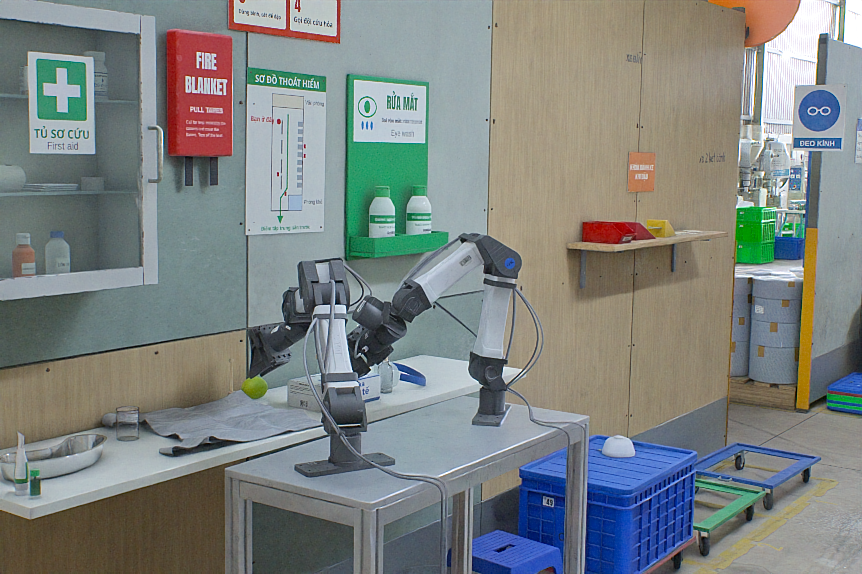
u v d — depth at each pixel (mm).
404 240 3289
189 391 2798
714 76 5277
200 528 2866
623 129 4573
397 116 3358
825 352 7026
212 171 2770
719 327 5579
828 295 6981
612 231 4257
